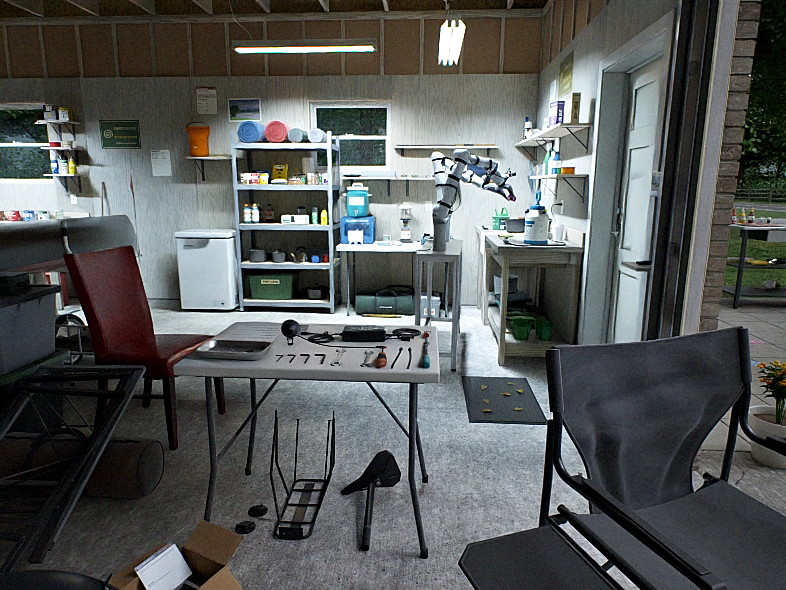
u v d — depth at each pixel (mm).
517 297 4821
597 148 3483
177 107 5736
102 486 2201
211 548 1792
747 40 2145
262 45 4464
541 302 5038
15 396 2391
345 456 2641
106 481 2191
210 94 5682
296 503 2231
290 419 3054
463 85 5489
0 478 2228
